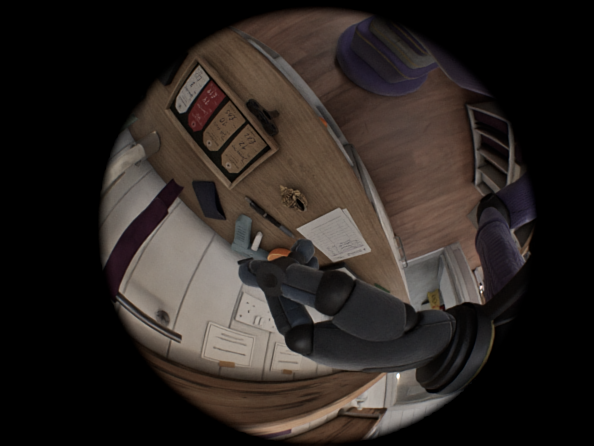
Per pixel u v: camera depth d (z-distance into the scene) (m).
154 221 0.138
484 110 0.306
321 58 0.537
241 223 0.290
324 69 0.598
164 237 0.229
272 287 0.067
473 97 0.391
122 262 0.071
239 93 0.137
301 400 0.171
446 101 0.549
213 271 0.322
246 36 0.182
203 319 0.242
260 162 0.203
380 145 0.943
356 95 0.713
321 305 0.060
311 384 0.305
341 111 0.809
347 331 0.055
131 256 0.089
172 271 0.224
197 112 0.142
